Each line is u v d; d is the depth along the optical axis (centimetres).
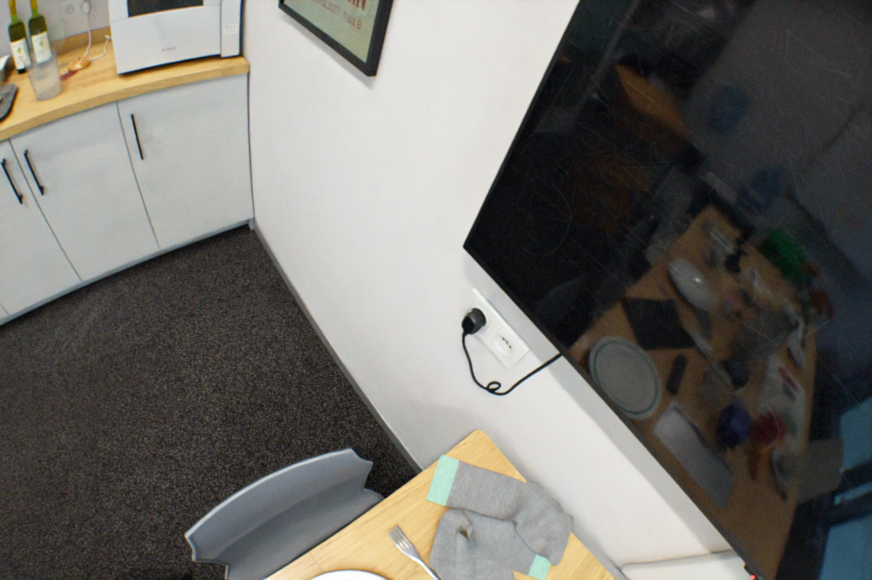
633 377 44.2
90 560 75.1
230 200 158.8
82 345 118.2
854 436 24.2
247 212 171.3
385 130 73.3
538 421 71.7
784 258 26.9
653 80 30.2
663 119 31.1
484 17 47.0
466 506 67.8
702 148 29.4
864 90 17.0
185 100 110.9
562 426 67.0
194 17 94.6
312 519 78.7
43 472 83.8
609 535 67.8
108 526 85.5
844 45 16.8
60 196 95.7
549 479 76.2
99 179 104.8
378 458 136.3
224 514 52.3
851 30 15.8
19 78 78.5
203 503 104.8
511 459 84.4
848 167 20.2
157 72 99.5
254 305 159.2
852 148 19.5
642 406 44.5
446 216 69.5
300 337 157.4
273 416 133.3
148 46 90.4
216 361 138.1
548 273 48.8
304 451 129.1
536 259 49.5
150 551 87.2
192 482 107.6
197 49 103.8
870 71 16.0
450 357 86.8
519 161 45.5
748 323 31.3
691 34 25.8
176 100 108.3
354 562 55.8
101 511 87.3
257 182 154.4
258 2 97.0
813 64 19.4
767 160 25.4
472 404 87.6
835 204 22.0
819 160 22.0
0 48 71.2
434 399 101.3
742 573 42.1
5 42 71.5
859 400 23.5
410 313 92.8
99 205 111.1
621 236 39.2
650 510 57.0
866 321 22.0
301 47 86.3
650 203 35.3
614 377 46.5
